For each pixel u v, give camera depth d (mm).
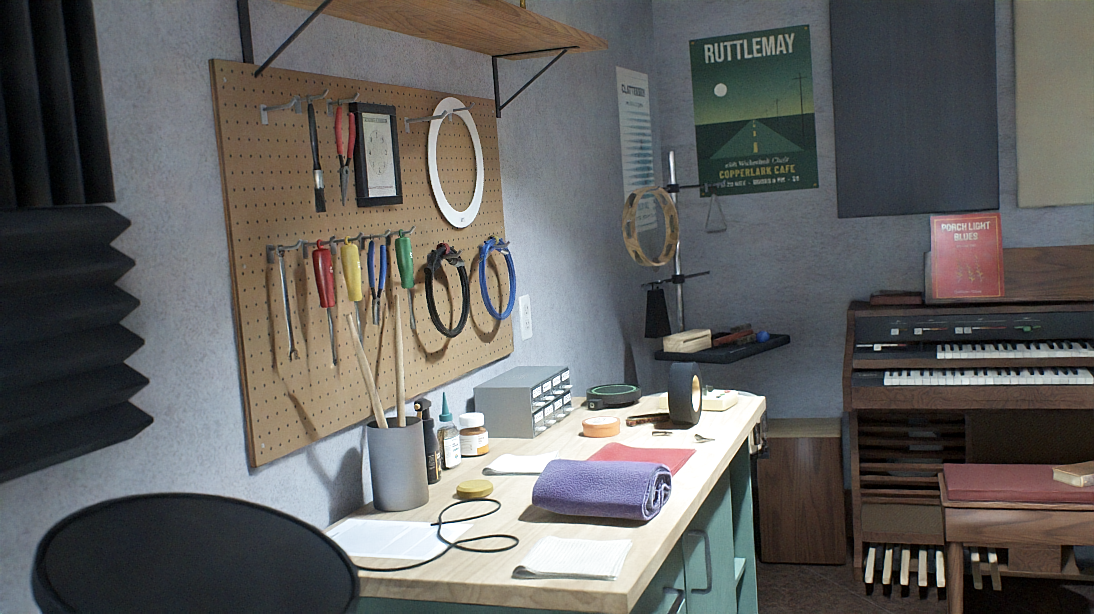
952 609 3017
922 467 3619
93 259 1286
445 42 2307
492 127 2547
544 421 2468
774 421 4066
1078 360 3333
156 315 1445
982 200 3772
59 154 1246
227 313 1590
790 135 4013
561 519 1751
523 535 1683
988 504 2934
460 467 2135
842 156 3913
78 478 1305
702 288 4204
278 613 1021
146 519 1125
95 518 1101
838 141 3911
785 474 3826
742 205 4109
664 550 1616
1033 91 3672
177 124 1497
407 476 1858
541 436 2354
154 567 1041
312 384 1780
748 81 4040
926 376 3424
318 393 1796
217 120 1571
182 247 1499
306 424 1759
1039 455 3499
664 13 4114
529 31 2235
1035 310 3513
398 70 2128
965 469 3156
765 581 3731
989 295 3607
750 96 4044
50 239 1230
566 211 3083
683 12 4089
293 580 1085
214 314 1561
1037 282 3574
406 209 2117
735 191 4110
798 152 4012
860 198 3910
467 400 2394
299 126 1765
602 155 3439
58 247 1264
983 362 3427
